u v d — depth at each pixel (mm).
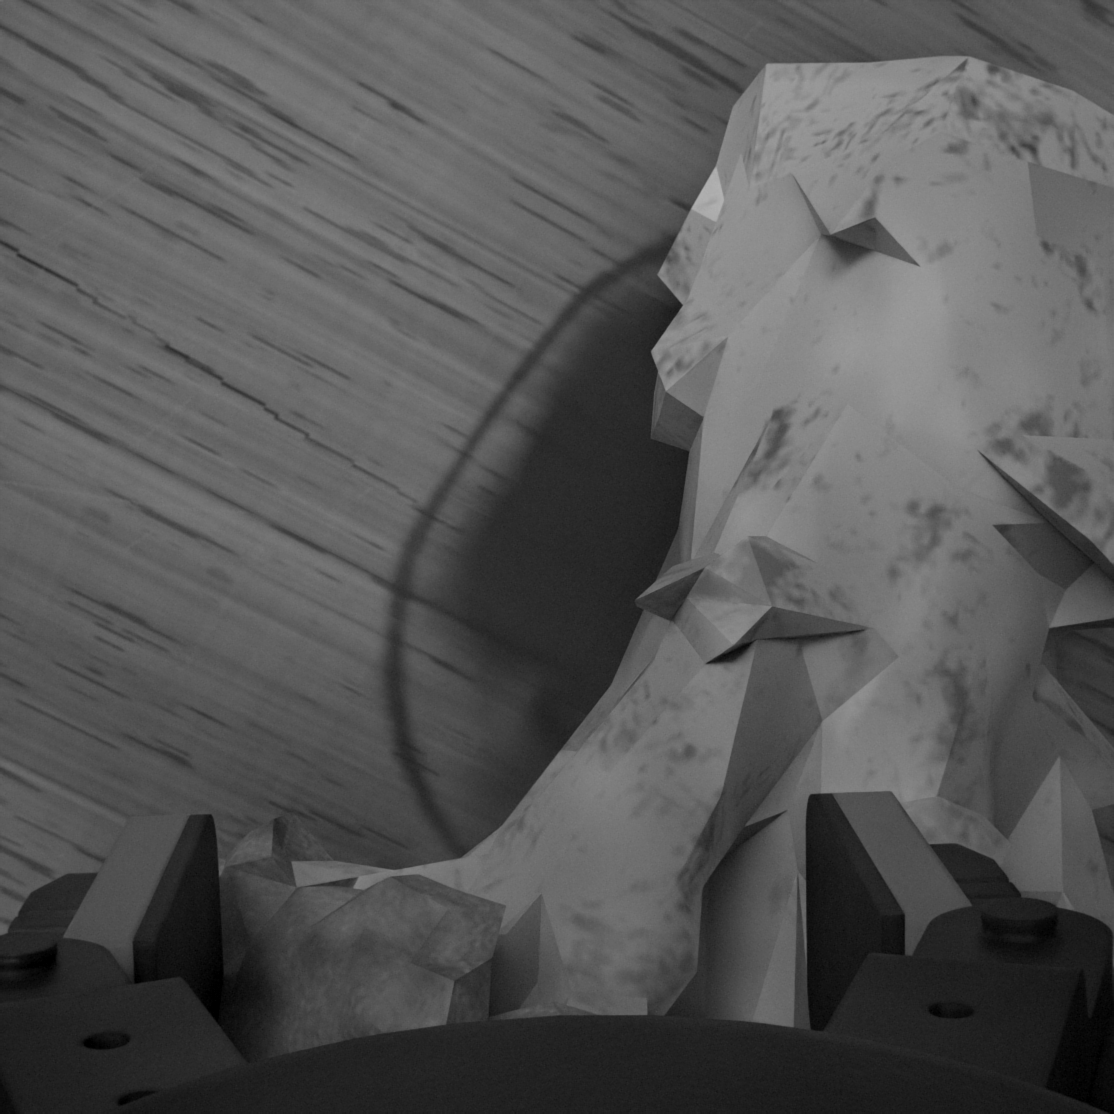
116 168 278
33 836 294
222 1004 195
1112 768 242
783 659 220
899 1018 124
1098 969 145
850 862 174
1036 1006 125
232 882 203
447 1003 183
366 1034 184
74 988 147
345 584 291
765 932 223
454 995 183
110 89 276
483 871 209
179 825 189
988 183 228
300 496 288
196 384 284
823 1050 65
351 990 186
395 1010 184
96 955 153
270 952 193
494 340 286
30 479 285
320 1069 64
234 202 280
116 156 277
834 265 235
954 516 227
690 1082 61
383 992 185
